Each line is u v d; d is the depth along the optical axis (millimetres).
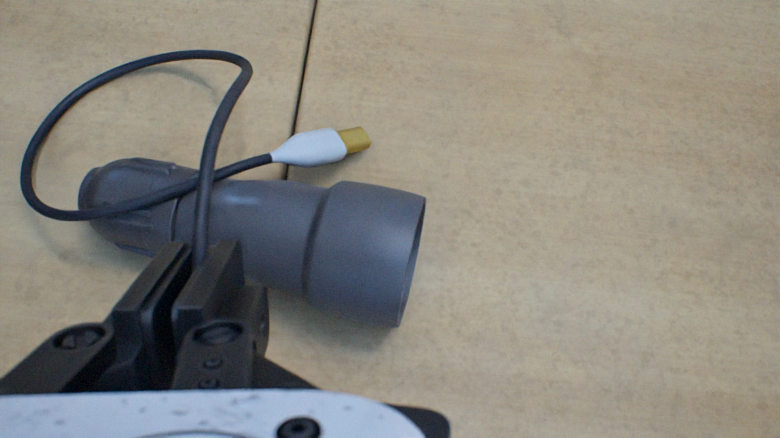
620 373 224
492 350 225
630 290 237
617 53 278
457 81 268
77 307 223
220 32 271
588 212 248
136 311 124
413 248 230
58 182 240
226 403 86
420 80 267
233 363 109
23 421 82
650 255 242
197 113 255
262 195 202
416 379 220
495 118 262
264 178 246
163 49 266
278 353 221
